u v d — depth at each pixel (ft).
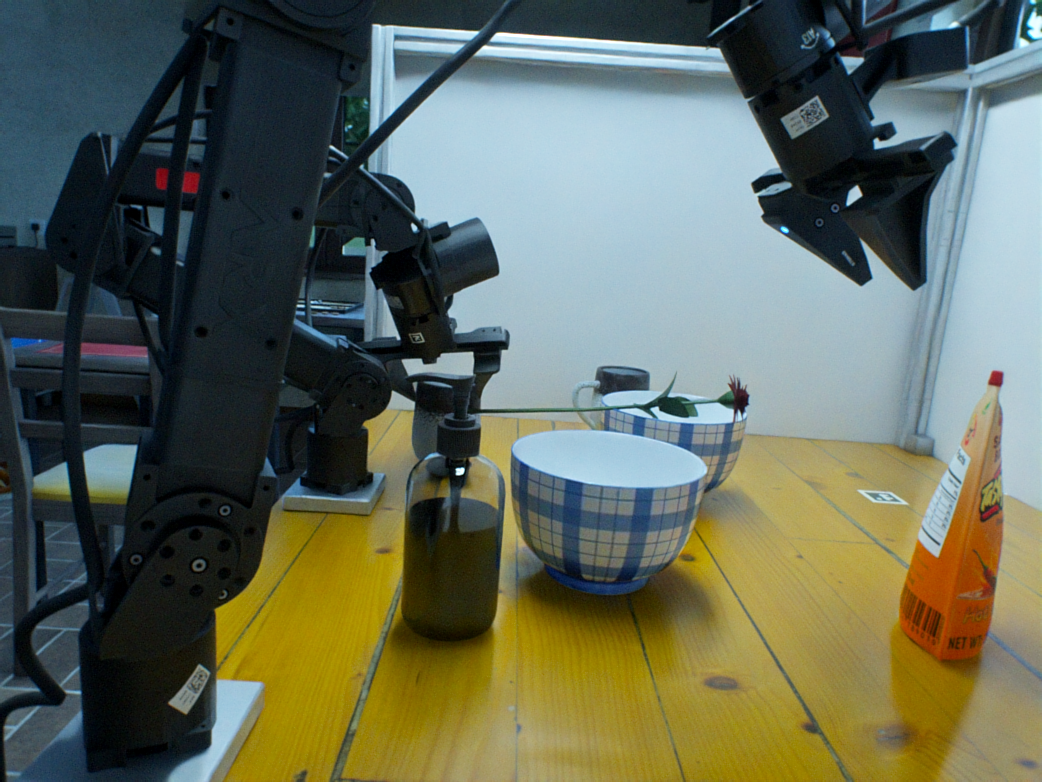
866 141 1.452
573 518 1.768
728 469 2.566
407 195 2.223
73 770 1.118
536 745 1.320
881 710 1.499
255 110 1.022
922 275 1.531
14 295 12.539
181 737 1.158
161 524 1.072
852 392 3.727
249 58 1.006
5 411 5.443
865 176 1.455
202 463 1.092
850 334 3.668
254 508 1.133
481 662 1.567
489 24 1.353
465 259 2.302
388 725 1.346
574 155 3.514
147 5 12.762
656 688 1.518
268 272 1.072
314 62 1.050
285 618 1.689
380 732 1.326
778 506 2.697
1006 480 3.058
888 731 1.433
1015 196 3.127
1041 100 3.014
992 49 6.260
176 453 1.073
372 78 3.365
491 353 2.562
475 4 12.714
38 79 13.022
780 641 1.741
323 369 2.286
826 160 1.462
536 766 1.267
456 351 2.604
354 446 2.358
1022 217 3.074
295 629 1.646
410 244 2.231
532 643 1.655
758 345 3.686
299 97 1.043
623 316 3.666
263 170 1.043
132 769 1.127
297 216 1.093
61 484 5.780
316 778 1.205
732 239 3.582
